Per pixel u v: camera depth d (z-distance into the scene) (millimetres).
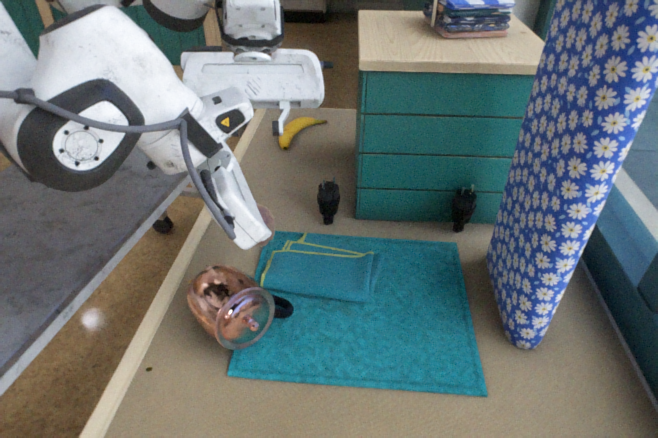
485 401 559
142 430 529
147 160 1002
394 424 536
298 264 736
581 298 695
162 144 484
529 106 585
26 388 1127
